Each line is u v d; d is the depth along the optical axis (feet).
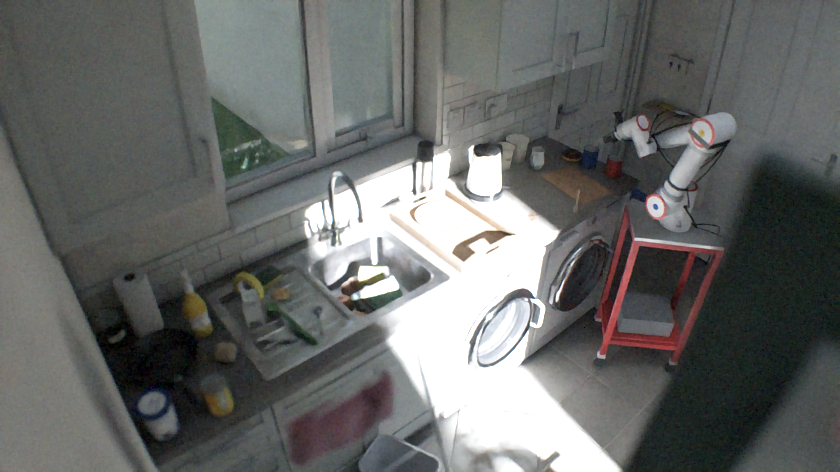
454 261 6.871
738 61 9.525
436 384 7.654
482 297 7.287
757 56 9.192
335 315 6.252
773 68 9.032
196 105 4.478
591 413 8.590
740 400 1.649
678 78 10.682
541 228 7.629
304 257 7.070
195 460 5.151
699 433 1.838
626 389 8.965
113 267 5.699
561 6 7.006
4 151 2.780
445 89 7.801
